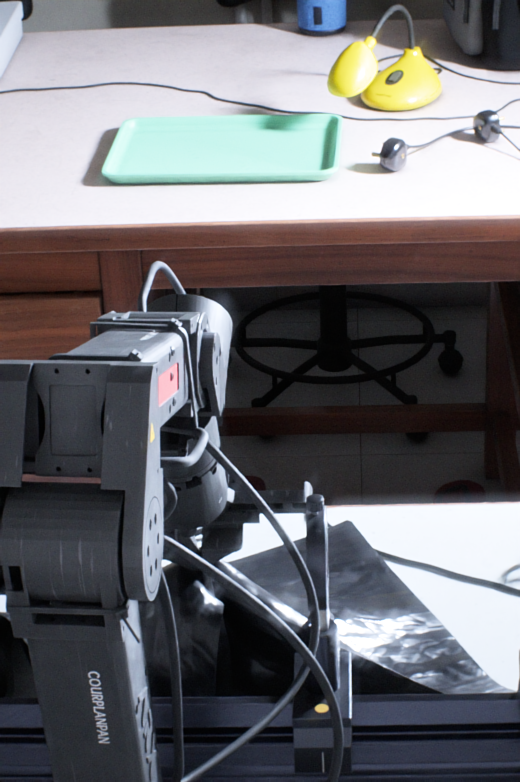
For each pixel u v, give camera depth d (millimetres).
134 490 857
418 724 1225
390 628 1434
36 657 901
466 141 2465
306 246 2284
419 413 3302
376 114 2581
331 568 1533
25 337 2344
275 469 3423
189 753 1234
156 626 1290
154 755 976
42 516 860
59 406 888
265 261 2296
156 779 988
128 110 2647
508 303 2984
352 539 1565
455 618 1463
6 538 859
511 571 1520
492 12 2691
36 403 896
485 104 2603
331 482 3370
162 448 1140
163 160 2444
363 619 1434
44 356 2356
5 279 2323
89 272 2313
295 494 1240
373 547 1564
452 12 2818
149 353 967
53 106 2682
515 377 2753
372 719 1227
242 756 1231
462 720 1224
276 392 3518
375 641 1413
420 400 3643
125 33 3012
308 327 3969
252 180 2355
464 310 4012
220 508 1228
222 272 2306
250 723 1232
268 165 2408
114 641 880
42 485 878
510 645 1426
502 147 2439
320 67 2793
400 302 3753
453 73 2739
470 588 1501
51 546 856
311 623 1114
